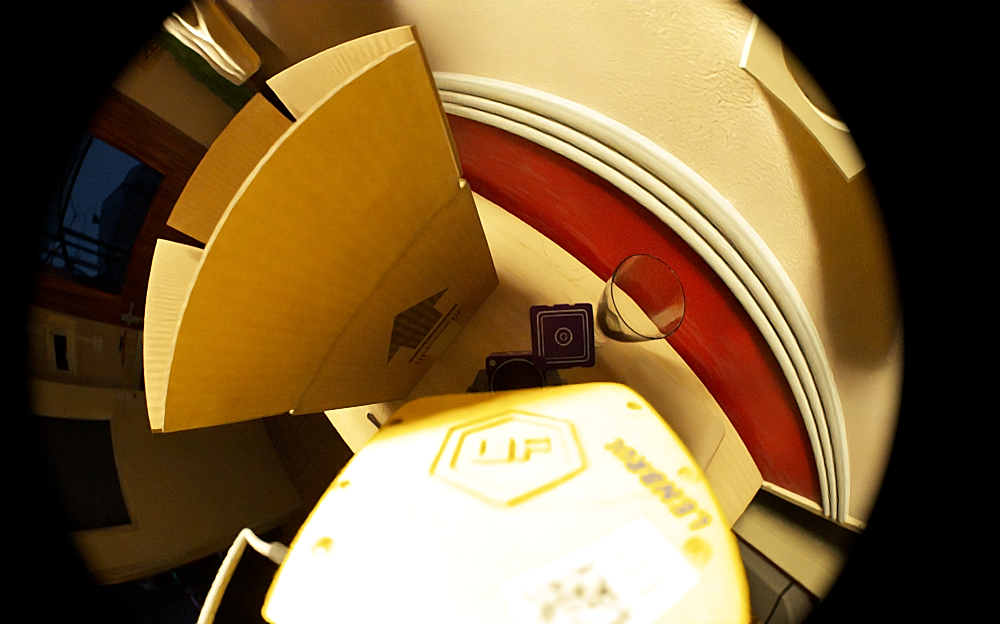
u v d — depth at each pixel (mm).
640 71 59
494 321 312
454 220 153
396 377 255
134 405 497
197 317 53
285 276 81
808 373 67
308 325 111
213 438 945
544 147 188
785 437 119
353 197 82
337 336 140
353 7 73
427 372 325
